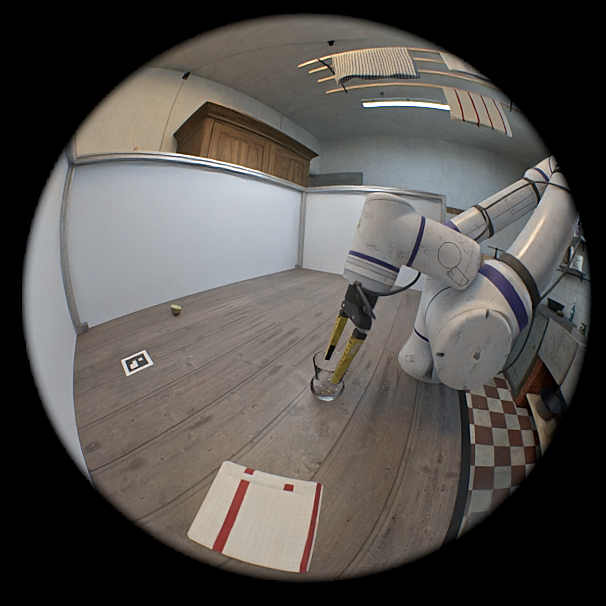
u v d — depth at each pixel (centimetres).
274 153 143.5
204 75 78.0
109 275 56.1
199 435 26.6
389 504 15.3
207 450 24.0
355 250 31.8
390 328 76.4
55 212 17.0
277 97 147.4
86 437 11.5
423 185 222.2
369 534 10.5
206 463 21.3
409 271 142.4
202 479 18.0
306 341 65.0
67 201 23.7
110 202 46.7
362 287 31.1
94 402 21.1
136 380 34.4
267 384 44.1
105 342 43.8
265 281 136.9
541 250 14.0
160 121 81.7
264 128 118.4
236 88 117.3
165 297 87.0
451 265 25.1
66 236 29.2
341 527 12.6
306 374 48.9
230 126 97.8
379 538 9.3
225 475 19.4
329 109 174.0
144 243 69.7
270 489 18.5
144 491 10.5
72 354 28.4
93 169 30.8
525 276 16.9
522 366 92.5
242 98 133.7
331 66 59.9
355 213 153.5
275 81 114.0
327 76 104.4
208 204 96.2
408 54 26.3
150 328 60.3
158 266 79.8
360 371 50.5
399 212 27.2
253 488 18.2
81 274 42.0
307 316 84.6
